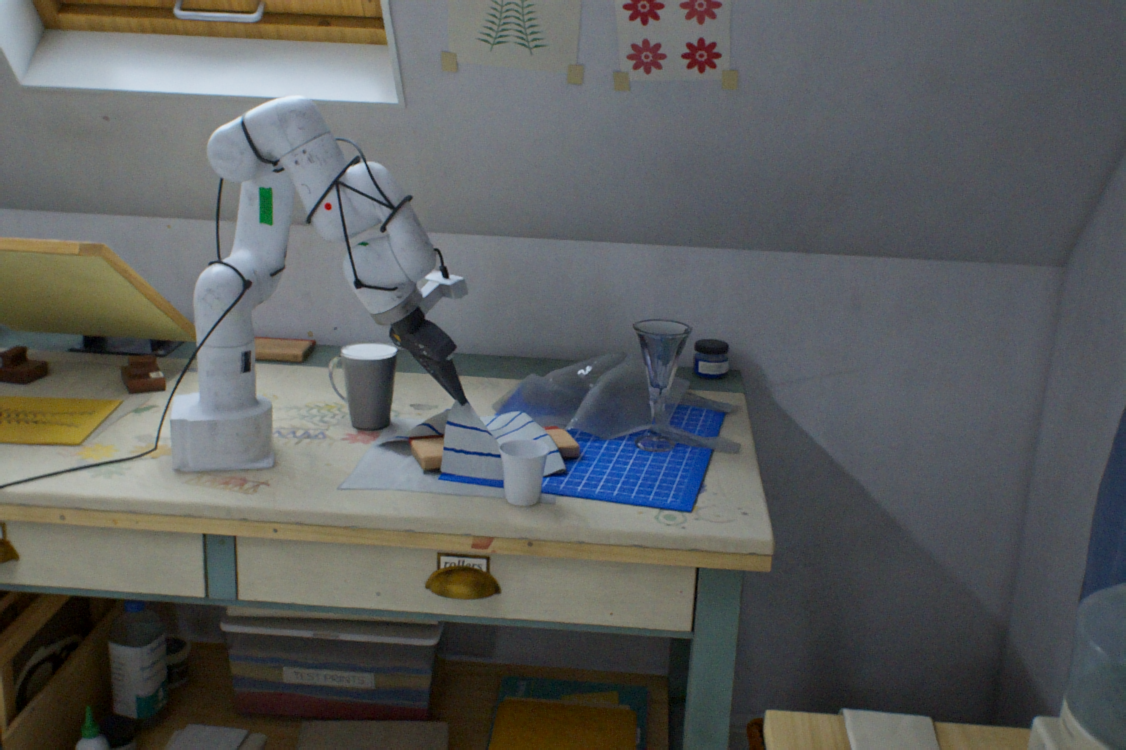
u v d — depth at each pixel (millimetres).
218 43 2177
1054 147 2069
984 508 2470
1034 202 2183
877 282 2354
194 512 1700
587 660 2628
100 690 2338
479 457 1817
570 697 2453
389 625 2321
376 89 2114
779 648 2590
